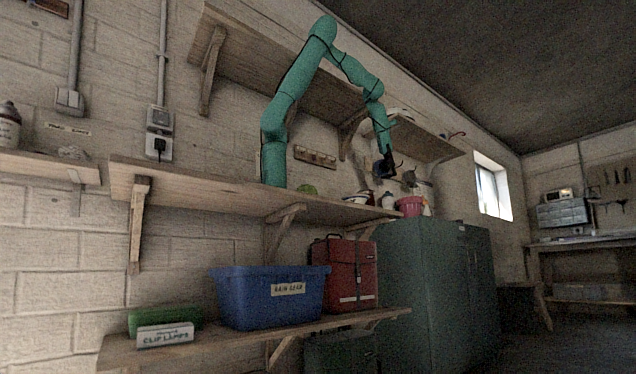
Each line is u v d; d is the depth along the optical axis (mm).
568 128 3112
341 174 1520
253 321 792
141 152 922
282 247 1222
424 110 2228
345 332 1170
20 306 707
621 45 1963
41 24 802
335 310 1058
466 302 1491
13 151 628
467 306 1492
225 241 1064
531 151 3692
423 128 1611
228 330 812
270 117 938
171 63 1020
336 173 1497
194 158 1030
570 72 2219
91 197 824
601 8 1676
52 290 747
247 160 1167
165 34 1000
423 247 1299
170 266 934
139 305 865
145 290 880
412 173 1840
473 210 2593
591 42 1928
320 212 1114
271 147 939
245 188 785
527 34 1846
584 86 2396
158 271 910
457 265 1479
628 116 2900
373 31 1786
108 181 855
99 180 796
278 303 846
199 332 796
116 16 926
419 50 1951
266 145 948
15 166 684
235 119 1156
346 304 1090
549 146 3557
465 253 1499
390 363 1423
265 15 1326
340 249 1095
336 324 918
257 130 1217
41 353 719
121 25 932
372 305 1190
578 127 3096
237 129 1156
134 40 952
